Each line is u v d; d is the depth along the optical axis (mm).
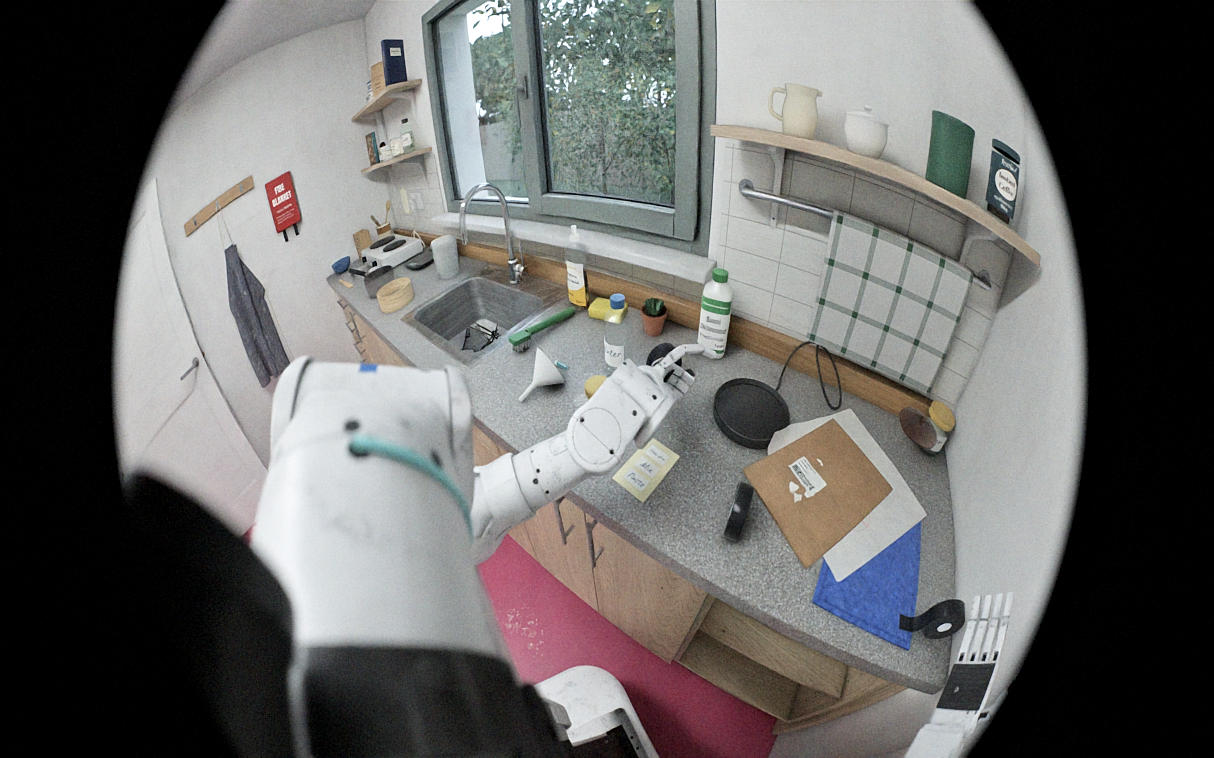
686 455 654
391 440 113
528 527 1080
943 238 450
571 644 1142
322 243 1648
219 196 925
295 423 101
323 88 1265
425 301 1238
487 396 815
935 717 135
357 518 81
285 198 1314
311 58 1100
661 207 905
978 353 467
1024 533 183
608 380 463
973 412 457
